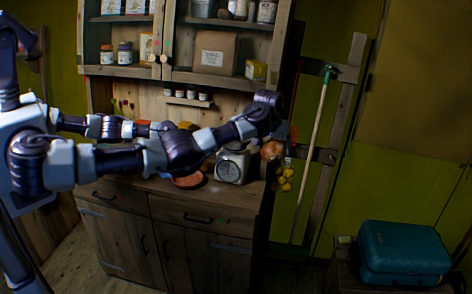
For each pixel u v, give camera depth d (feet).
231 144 3.510
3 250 1.284
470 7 3.465
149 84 4.086
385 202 5.381
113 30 3.595
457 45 3.757
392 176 5.075
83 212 3.734
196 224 3.686
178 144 1.914
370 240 4.331
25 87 4.204
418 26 3.642
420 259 4.033
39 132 1.349
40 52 3.441
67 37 3.772
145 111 4.327
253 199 3.647
